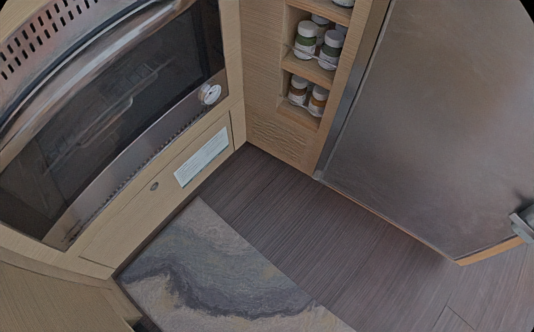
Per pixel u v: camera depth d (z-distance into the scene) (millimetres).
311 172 858
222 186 947
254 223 896
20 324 223
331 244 870
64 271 507
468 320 725
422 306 769
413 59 357
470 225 556
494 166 387
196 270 821
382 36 359
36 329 253
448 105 376
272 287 805
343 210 919
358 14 362
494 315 714
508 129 313
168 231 870
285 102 707
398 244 867
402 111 455
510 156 342
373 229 891
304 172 884
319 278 824
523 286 747
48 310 327
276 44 516
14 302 246
